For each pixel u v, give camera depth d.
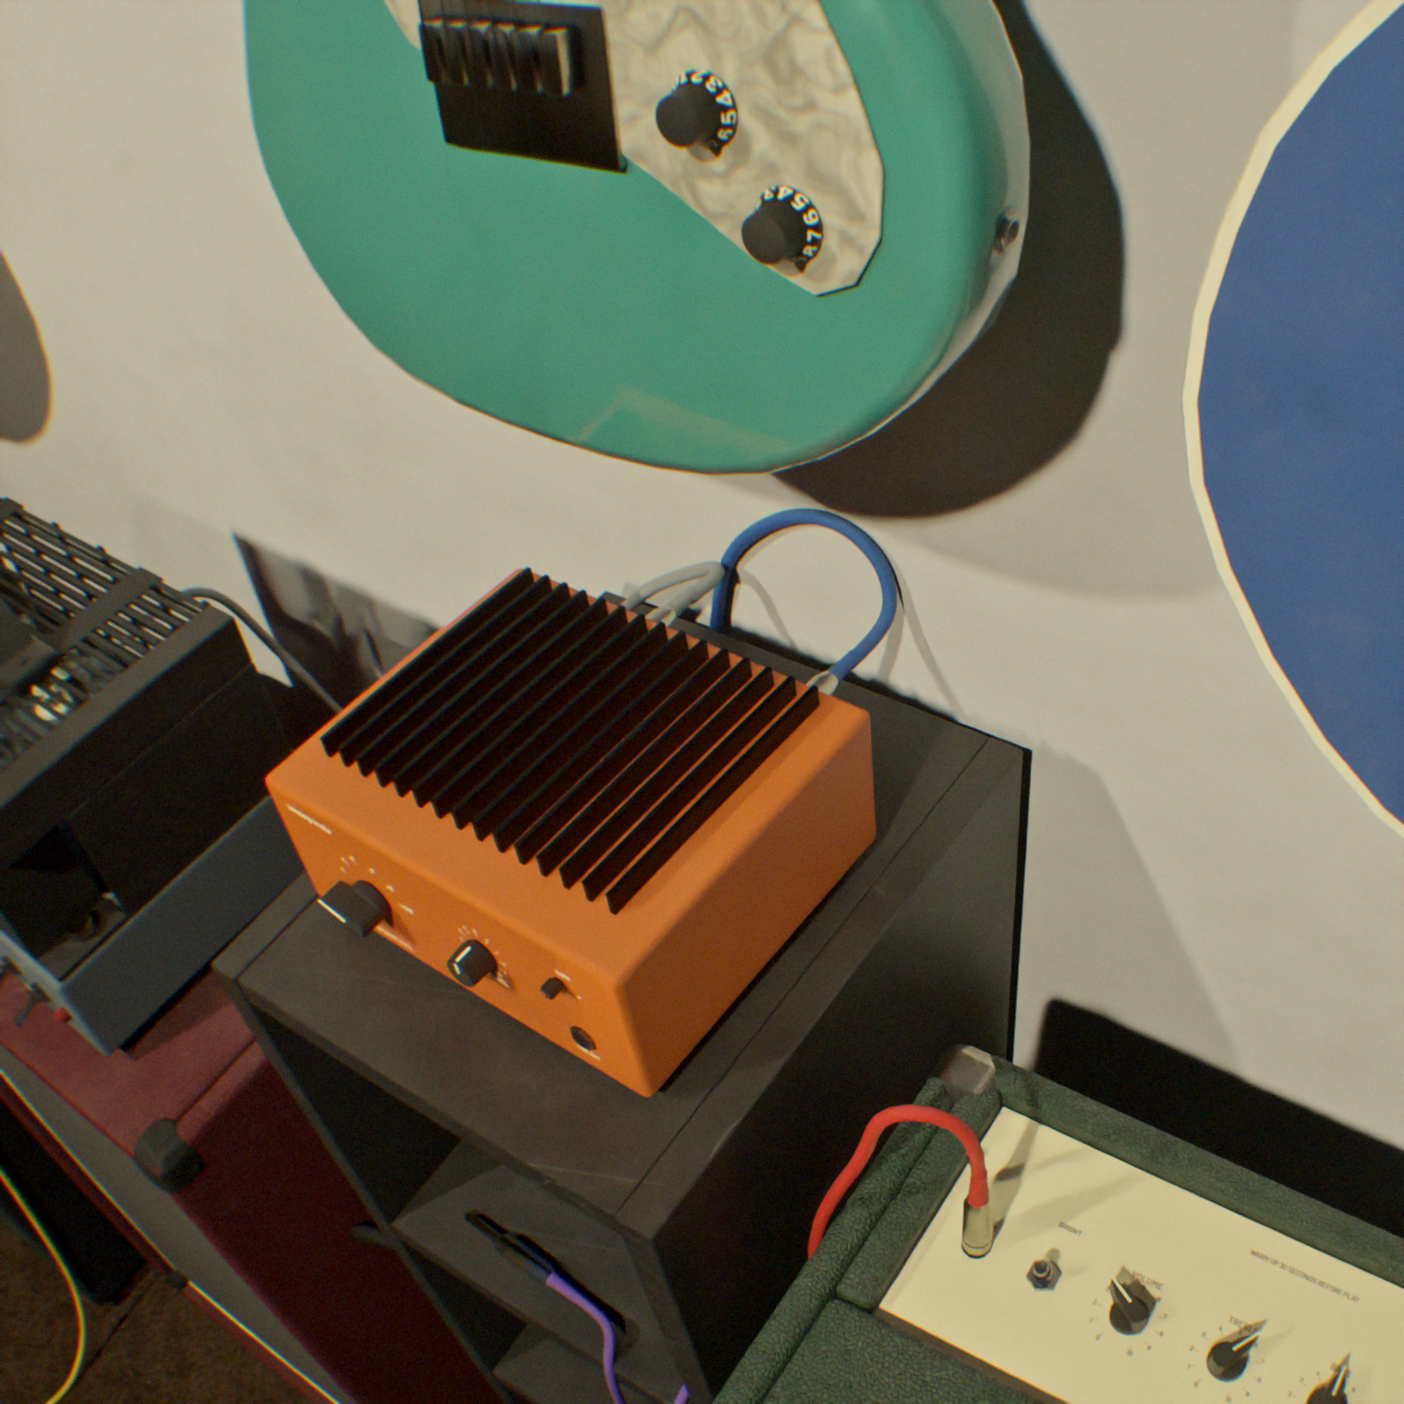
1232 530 0.380
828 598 0.735
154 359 0.899
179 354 0.879
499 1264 0.798
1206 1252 0.608
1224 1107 0.872
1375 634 0.380
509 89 0.386
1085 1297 0.595
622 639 0.622
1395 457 0.340
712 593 0.779
